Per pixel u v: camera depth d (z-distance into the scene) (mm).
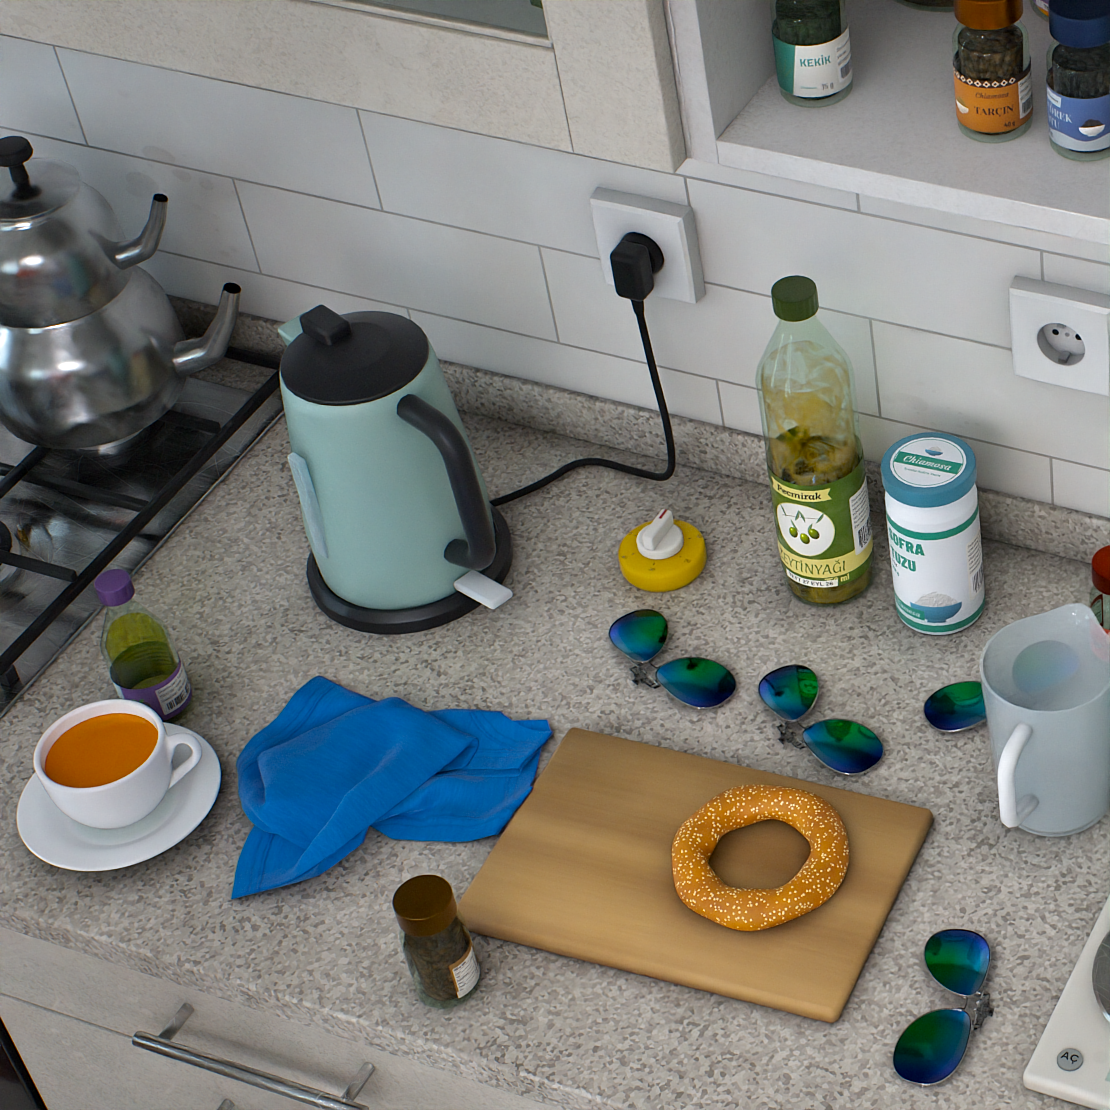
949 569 2012
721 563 2130
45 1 1665
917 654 2047
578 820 1907
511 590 2113
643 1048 1775
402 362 1975
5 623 2095
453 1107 1896
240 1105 2026
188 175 2219
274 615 2099
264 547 2159
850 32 1644
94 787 1868
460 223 2134
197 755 1918
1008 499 2103
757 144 1554
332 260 2223
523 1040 1783
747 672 2037
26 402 2156
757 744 1980
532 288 2154
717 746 1980
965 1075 1752
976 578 2041
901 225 1958
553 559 2139
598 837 1895
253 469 2233
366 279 2223
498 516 2154
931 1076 1745
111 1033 2026
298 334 2019
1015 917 1850
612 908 1845
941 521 1977
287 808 1902
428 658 2058
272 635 2082
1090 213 1494
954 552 2002
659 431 2203
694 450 2202
